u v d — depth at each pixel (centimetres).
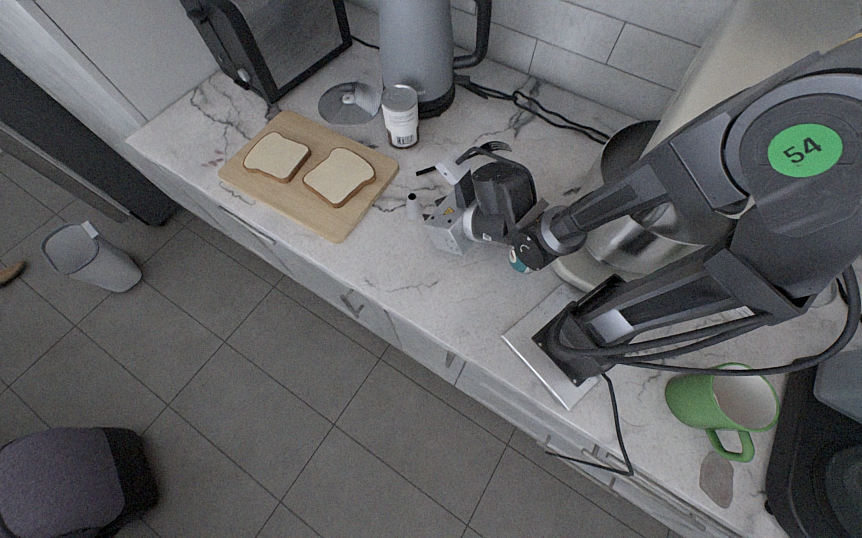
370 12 89.0
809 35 32.9
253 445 129.9
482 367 52.3
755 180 16.5
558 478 125.7
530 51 74.5
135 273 153.6
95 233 136.2
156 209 162.2
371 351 144.5
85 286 156.4
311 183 62.8
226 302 153.4
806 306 19.1
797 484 42.3
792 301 21.2
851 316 23.9
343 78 78.6
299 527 119.5
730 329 21.0
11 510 84.8
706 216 50.0
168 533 118.7
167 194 157.1
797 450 43.9
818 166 14.3
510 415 115.2
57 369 141.3
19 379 139.7
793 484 42.3
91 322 149.5
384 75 68.0
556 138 71.2
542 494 123.6
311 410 135.0
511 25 72.4
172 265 160.8
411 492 123.8
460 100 75.8
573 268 55.3
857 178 13.5
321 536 118.6
